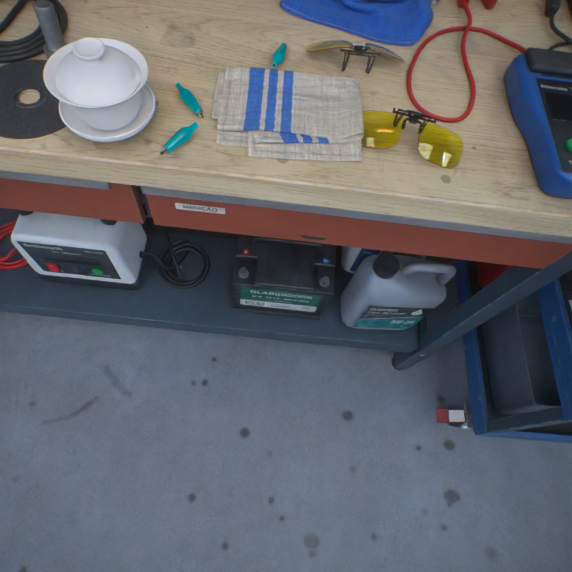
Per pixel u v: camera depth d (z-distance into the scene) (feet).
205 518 3.544
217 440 3.822
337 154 1.517
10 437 3.669
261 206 1.666
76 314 3.550
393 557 3.546
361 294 3.098
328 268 3.242
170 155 1.454
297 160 1.497
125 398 3.903
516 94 1.669
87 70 1.250
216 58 1.689
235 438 3.844
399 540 3.606
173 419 3.864
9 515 3.421
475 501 3.796
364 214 1.662
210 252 3.860
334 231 1.969
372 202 1.524
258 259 3.167
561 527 3.770
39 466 3.593
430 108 1.680
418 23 1.853
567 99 1.595
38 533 3.387
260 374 4.120
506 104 1.734
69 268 3.299
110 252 3.006
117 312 3.533
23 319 4.130
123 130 1.443
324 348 4.294
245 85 1.600
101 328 4.167
